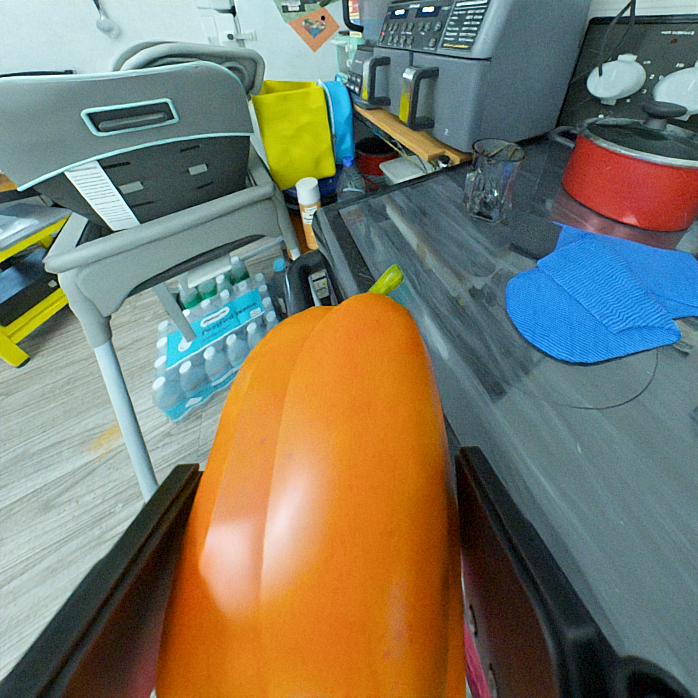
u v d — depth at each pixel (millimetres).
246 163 657
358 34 886
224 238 630
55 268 442
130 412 564
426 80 495
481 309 242
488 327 227
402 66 572
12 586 574
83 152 438
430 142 570
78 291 496
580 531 136
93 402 855
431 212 367
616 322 215
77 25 1275
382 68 651
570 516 140
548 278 262
